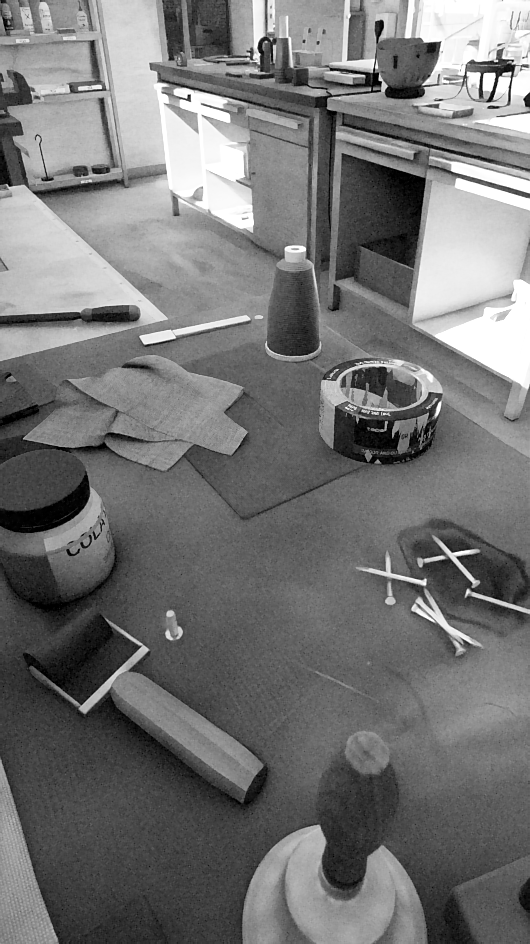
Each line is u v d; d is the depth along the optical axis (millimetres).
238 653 388
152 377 624
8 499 377
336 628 402
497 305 2566
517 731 345
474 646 389
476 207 2281
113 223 4065
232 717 354
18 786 326
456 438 566
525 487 510
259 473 529
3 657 389
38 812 315
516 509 489
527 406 2240
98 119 4643
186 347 718
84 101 4533
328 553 455
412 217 2838
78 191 4722
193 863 296
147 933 249
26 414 602
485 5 9274
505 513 485
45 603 415
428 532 470
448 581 431
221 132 3470
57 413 608
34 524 378
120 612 415
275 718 353
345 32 4232
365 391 594
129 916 254
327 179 2719
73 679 375
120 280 1203
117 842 303
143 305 1107
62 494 380
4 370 680
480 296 2566
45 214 1565
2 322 1040
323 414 549
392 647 389
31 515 373
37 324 1052
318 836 253
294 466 536
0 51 4126
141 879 291
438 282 2393
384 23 2357
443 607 414
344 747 178
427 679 371
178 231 3909
